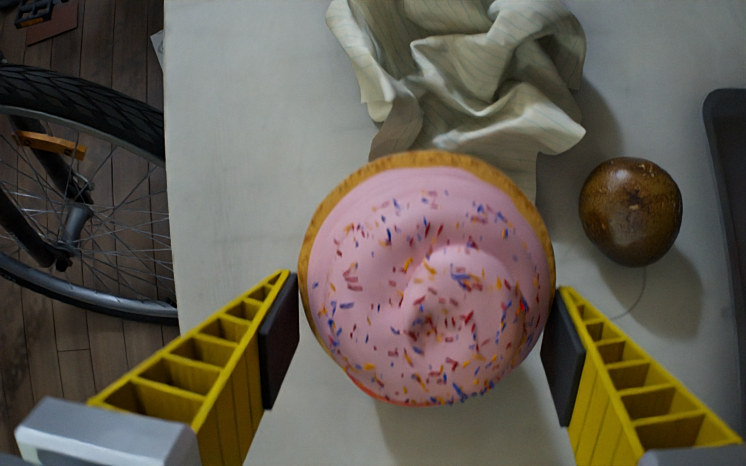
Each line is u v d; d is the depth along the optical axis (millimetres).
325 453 312
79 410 80
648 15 336
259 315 123
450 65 313
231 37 344
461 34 295
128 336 1144
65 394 1133
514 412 311
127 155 1192
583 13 338
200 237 330
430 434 311
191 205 332
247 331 116
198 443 84
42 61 1234
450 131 317
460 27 301
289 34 343
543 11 275
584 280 318
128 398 95
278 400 317
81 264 1167
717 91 306
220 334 123
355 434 313
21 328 1155
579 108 330
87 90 537
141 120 564
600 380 103
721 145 320
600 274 318
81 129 575
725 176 318
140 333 1144
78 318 1152
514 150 324
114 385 93
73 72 1224
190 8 349
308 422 315
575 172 326
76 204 818
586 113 330
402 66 335
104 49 1228
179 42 346
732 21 334
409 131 290
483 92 307
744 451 73
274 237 328
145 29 1228
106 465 71
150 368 101
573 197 324
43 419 76
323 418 315
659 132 327
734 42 332
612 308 316
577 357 115
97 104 541
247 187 332
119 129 561
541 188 325
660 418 89
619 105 330
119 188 1183
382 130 272
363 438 312
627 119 328
